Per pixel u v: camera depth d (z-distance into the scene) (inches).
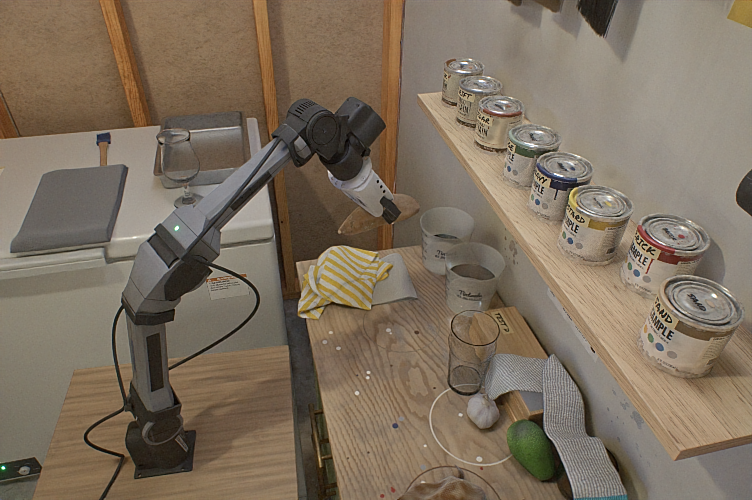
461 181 53.90
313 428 40.96
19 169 55.24
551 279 25.82
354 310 45.80
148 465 35.74
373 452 35.60
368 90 73.52
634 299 24.55
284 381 41.83
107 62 63.87
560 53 34.15
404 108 70.32
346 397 38.94
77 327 51.61
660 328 20.80
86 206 48.83
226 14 63.58
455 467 34.85
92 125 68.01
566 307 24.83
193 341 56.22
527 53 38.11
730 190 23.14
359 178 34.06
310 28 66.74
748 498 24.39
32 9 58.85
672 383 20.91
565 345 38.36
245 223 48.63
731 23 22.02
